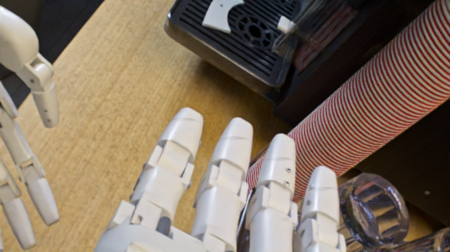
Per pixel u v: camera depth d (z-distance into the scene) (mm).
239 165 179
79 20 1806
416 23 442
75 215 567
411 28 444
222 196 160
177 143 169
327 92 633
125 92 687
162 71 737
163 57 751
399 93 455
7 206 319
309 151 553
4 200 321
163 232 125
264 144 759
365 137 504
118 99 675
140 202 135
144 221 129
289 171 191
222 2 697
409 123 483
